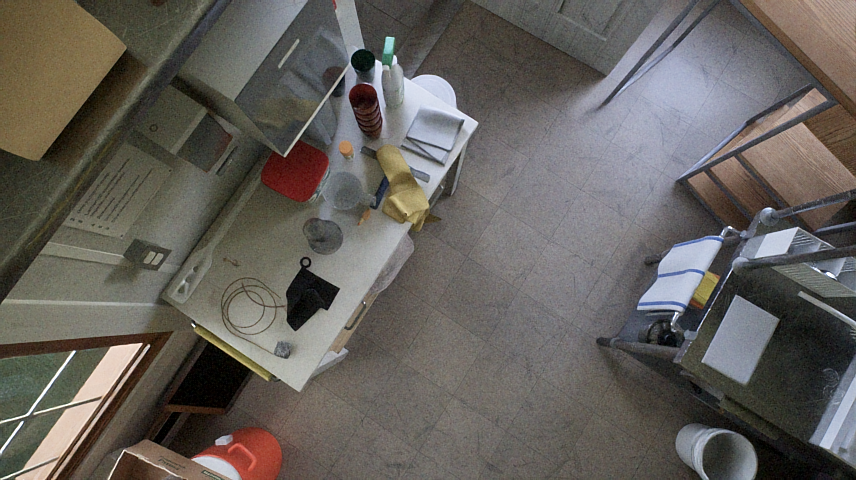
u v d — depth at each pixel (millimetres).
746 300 1483
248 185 1546
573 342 2336
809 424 1440
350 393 2301
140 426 1985
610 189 2438
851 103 1473
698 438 2102
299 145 1464
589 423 2285
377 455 2264
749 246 1511
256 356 1482
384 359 2323
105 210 1078
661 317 2105
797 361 1464
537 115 2490
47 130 631
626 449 2270
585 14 2211
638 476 2254
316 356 1483
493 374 2315
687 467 2260
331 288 1509
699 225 2414
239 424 2281
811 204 1342
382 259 1523
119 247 1202
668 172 2450
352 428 2280
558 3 2233
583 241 2402
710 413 2293
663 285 1706
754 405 1447
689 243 1695
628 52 2537
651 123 2485
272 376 1569
